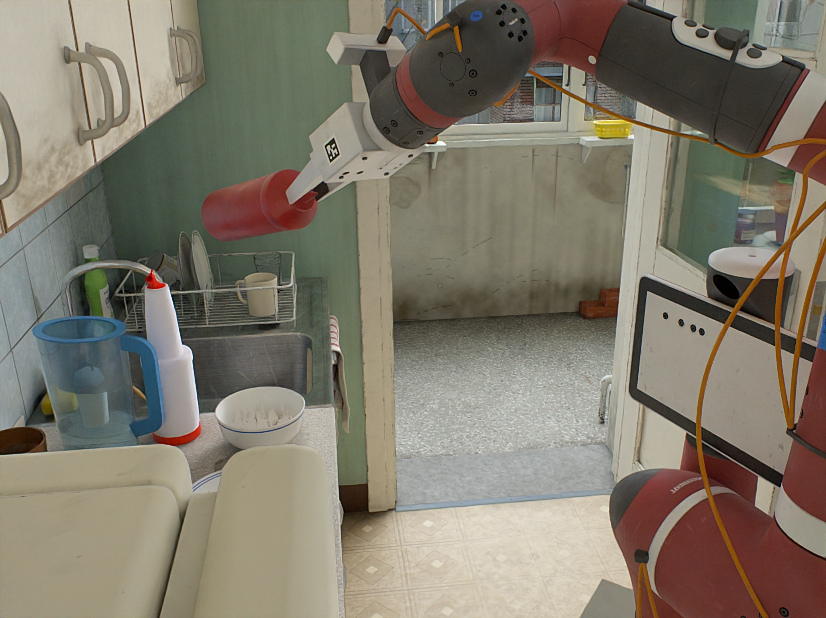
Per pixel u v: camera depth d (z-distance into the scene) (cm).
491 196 399.0
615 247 417.3
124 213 217.6
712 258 80.1
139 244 221.3
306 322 197.9
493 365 366.9
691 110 76.2
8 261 146.2
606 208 408.6
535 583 229.7
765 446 78.8
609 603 118.8
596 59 80.2
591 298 426.7
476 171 393.3
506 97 79.7
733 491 82.6
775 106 71.7
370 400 246.9
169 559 29.3
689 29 75.4
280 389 147.5
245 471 32.5
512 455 294.2
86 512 29.4
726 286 85.1
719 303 81.4
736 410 81.4
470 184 395.4
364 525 256.3
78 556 27.1
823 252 63.1
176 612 26.6
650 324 90.9
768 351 76.4
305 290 219.8
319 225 225.3
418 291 413.5
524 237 409.2
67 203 181.6
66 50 91.5
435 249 406.0
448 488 274.9
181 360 137.5
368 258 229.6
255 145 215.0
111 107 94.8
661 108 78.9
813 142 69.9
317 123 214.7
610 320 416.3
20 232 152.8
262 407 148.5
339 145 85.8
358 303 235.6
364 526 255.8
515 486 275.5
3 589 25.6
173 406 139.3
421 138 81.9
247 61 206.8
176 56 164.6
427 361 371.9
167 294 135.0
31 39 81.3
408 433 310.3
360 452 254.7
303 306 208.3
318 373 169.2
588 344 387.7
